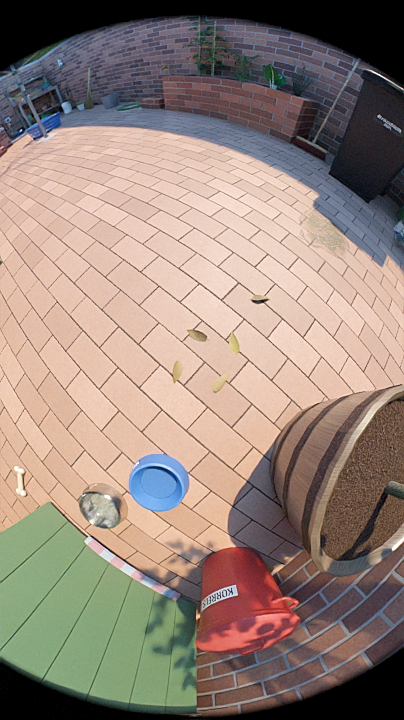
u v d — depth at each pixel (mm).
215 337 745
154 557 624
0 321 777
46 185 941
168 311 761
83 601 312
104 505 654
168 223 825
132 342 747
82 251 814
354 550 289
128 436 701
